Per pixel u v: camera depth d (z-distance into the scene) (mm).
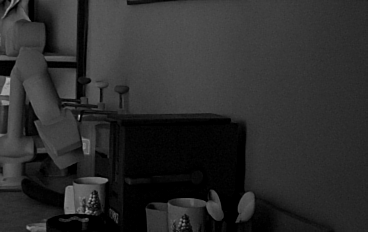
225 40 1616
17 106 1838
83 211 1443
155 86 2010
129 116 1418
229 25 1597
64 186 1965
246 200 1333
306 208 1325
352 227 1200
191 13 1783
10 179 1914
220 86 1641
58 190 1911
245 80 1533
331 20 1248
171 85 1905
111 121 1373
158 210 1342
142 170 1393
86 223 1435
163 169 1414
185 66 1820
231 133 1478
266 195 1457
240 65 1552
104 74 2439
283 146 1396
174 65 1885
